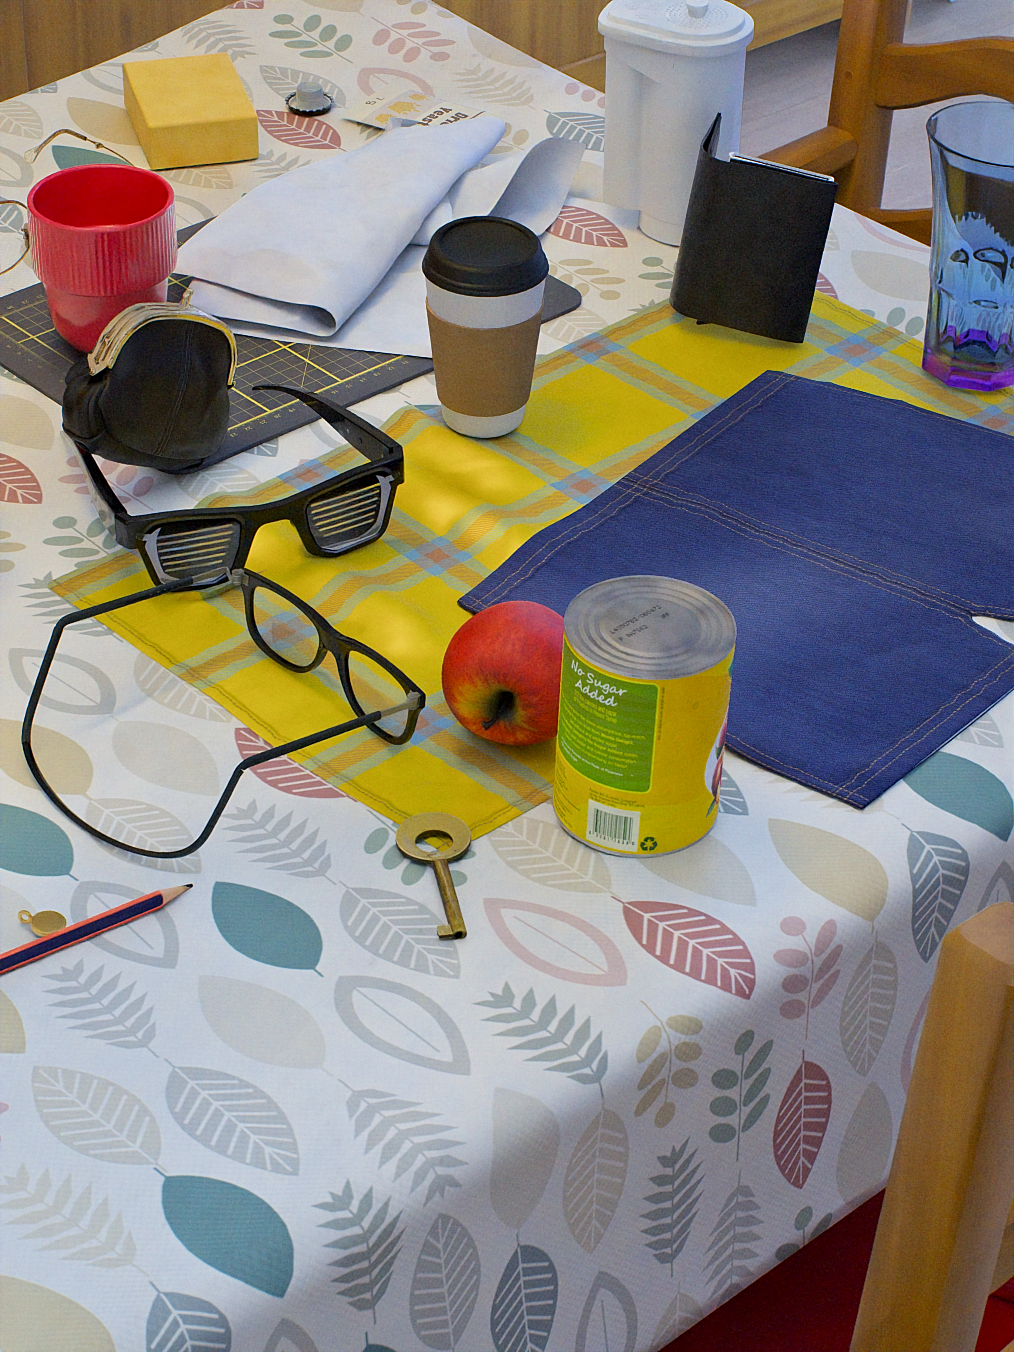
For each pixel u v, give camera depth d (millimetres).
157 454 1721
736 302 1869
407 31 2205
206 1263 1286
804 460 1774
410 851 1492
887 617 1654
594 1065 1388
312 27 2206
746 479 1758
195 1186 1320
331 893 1475
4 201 1905
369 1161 1334
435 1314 1369
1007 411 1823
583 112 2118
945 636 1641
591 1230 1425
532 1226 1394
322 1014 1408
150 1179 1324
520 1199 1380
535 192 2013
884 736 1570
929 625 1649
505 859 1496
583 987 1422
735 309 1871
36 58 3204
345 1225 1311
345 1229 1310
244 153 2054
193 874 1485
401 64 2172
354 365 1851
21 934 1449
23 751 1546
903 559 1697
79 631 1640
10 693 1596
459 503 1724
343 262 1891
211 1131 1347
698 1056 1428
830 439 1792
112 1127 1350
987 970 1098
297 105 2117
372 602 1650
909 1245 1188
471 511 1719
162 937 1449
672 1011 1415
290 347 1866
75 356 1854
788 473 1763
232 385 1758
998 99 3944
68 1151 1338
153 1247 1292
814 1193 1542
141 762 1552
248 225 1926
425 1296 1360
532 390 1835
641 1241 1455
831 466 1770
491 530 1708
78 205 1856
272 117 2110
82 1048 1389
